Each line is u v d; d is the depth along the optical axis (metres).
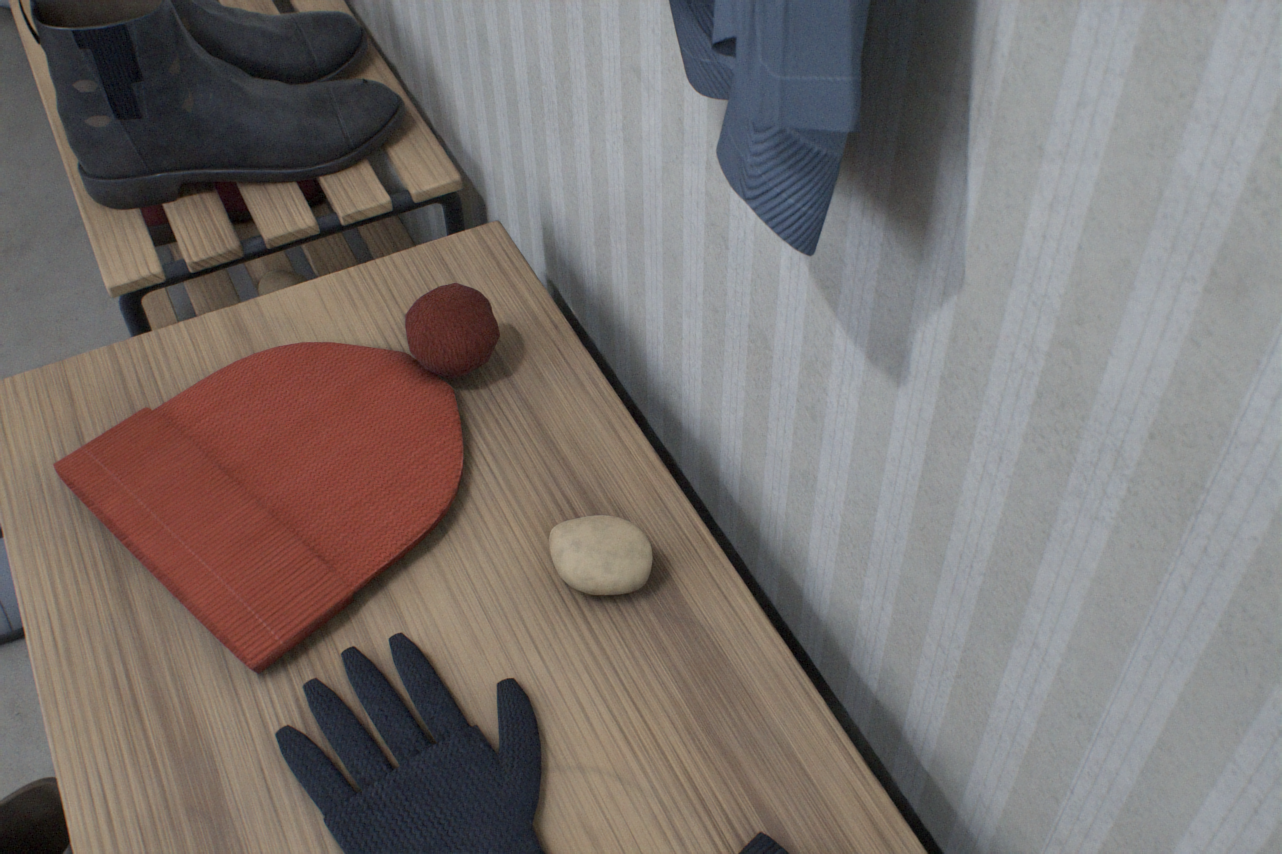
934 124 0.519
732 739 0.732
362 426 0.867
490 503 0.847
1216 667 0.475
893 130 0.547
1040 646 0.581
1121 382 0.469
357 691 0.747
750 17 0.458
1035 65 0.453
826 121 0.469
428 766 0.708
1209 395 0.431
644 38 0.747
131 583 0.813
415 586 0.806
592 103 0.860
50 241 1.746
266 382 0.895
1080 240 0.463
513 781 0.704
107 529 0.841
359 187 1.152
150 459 0.845
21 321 1.645
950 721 0.690
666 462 0.977
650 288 0.880
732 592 0.797
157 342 0.954
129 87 1.060
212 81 1.096
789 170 0.509
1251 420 0.417
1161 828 0.543
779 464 0.781
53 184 1.828
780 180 0.514
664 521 0.834
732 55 0.519
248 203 1.142
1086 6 0.421
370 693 0.743
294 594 0.776
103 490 0.829
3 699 1.286
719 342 0.802
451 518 0.840
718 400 0.837
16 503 0.857
